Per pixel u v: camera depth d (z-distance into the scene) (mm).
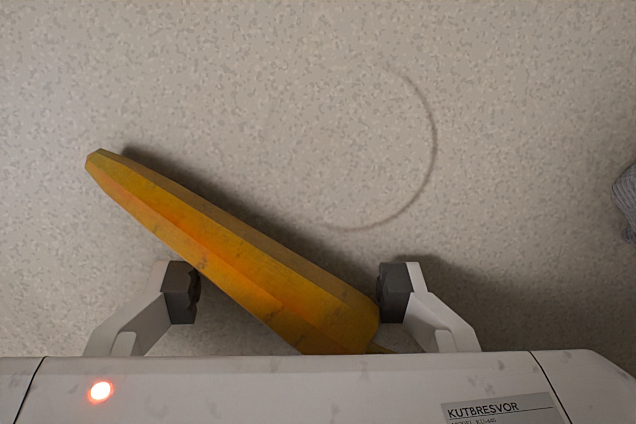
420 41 158
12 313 175
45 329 177
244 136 163
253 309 152
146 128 160
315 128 164
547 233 180
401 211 174
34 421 101
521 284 186
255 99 160
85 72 153
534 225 179
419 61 160
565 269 185
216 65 156
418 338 159
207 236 148
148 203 146
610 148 173
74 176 162
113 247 170
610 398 116
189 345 183
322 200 171
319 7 153
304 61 157
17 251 168
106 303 176
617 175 176
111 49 152
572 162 173
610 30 161
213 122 161
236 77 157
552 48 161
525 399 115
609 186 177
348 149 166
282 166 166
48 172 161
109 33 151
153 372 114
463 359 124
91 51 152
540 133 169
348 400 112
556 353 128
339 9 153
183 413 106
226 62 156
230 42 154
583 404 115
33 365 113
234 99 159
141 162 163
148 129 160
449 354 126
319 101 161
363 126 164
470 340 138
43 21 148
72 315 176
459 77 162
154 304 144
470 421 109
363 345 154
